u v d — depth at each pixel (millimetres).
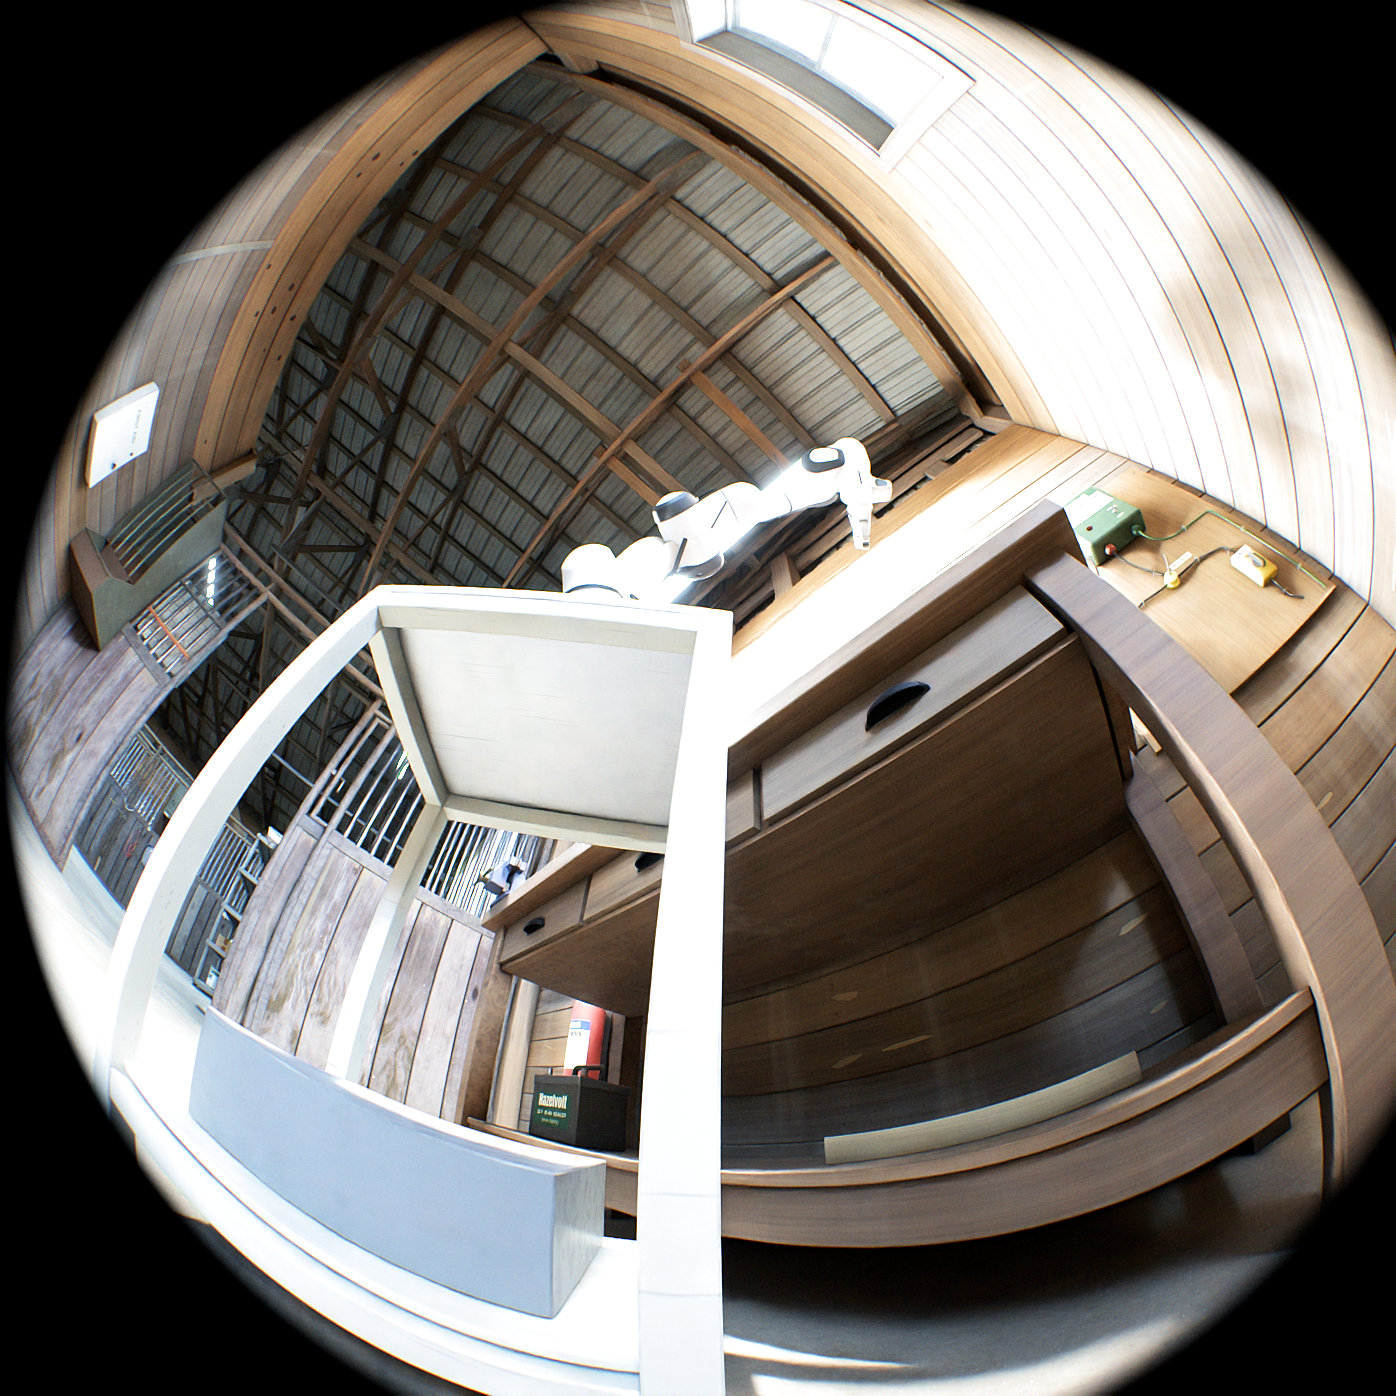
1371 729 312
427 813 614
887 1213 243
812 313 2405
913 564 1857
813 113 581
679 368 2477
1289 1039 109
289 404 2883
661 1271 95
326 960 1276
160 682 905
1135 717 821
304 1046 963
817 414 3043
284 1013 969
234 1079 96
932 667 601
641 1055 1303
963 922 906
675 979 204
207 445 991
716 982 207
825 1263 464
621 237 1916
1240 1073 130
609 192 1668
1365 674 343
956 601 586
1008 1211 186
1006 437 1901
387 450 3540
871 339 2474
